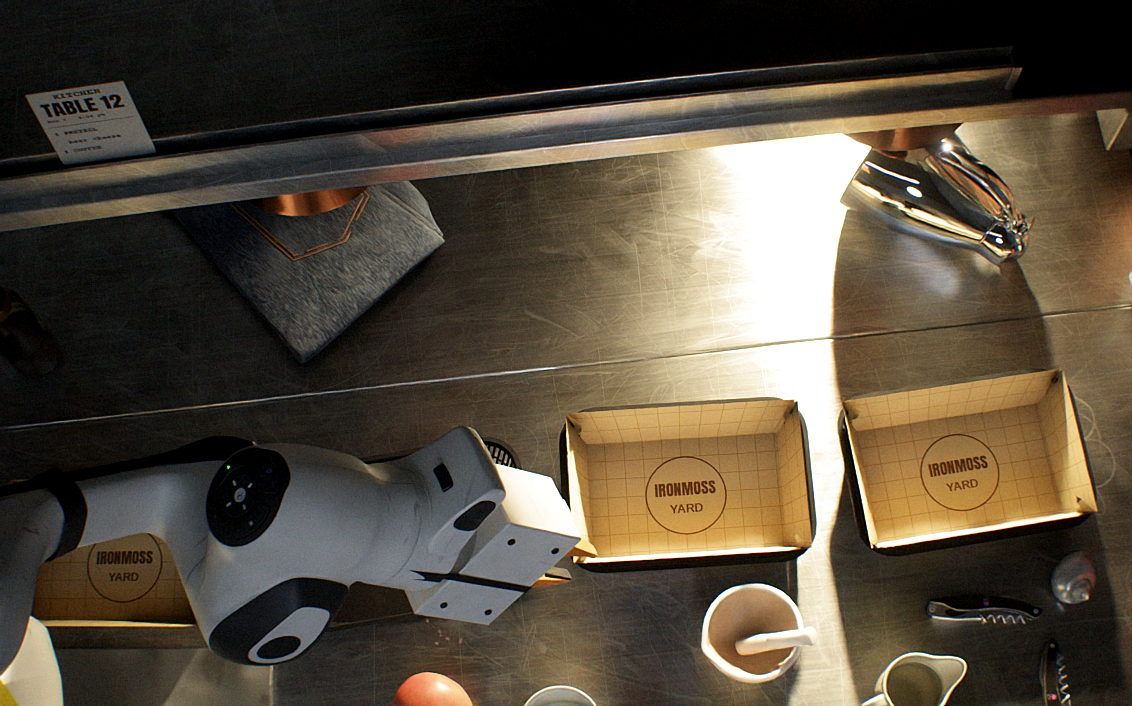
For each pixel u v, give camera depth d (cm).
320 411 175.1
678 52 131.6
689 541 168.4
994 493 168.8
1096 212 180.1
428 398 175.2
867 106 129.3
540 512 123.3
